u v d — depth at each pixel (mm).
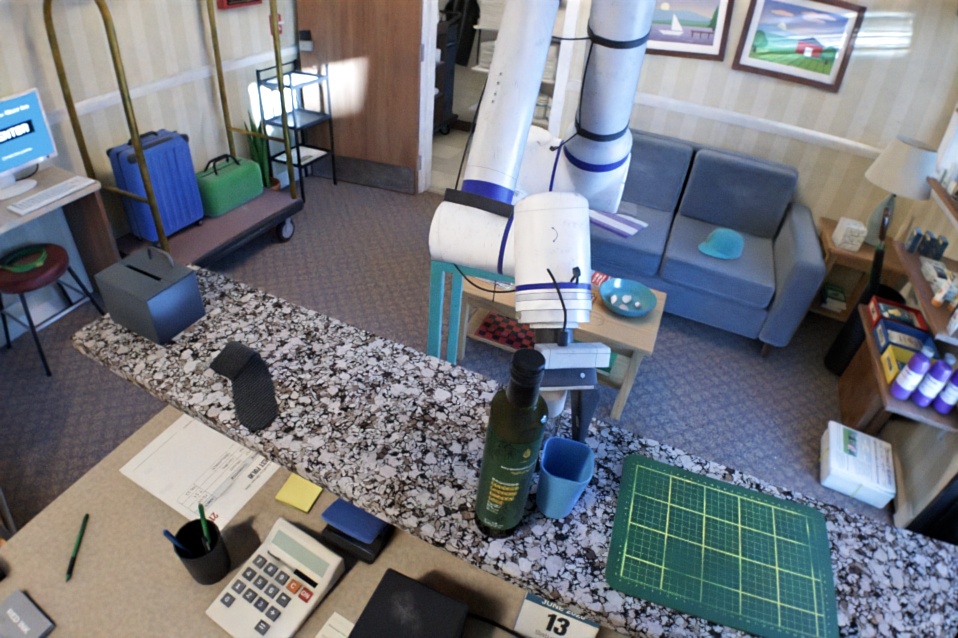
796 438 2181
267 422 780
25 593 811
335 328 974
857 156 2568
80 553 887
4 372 2237
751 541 655
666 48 2738
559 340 627
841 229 2474
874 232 2515
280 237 3227
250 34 3209
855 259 2451
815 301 2805
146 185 2254
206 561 823
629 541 654
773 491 723
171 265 925
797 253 2320
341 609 856
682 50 2706
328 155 3831
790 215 2663
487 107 808
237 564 905
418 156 3779
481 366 2464
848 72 2393
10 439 1943
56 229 2479
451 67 4691
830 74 2429
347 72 3554
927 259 1839
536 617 816
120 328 940
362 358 912
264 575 872
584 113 1104
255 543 941
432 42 3416
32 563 857
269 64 3444
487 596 888
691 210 2868
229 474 1056
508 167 804
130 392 2206
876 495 1863
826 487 1971
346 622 838
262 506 1004
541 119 4524
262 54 3339
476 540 652
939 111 2258
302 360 900
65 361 2328
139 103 2683
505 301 2166
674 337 2717
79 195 2147
